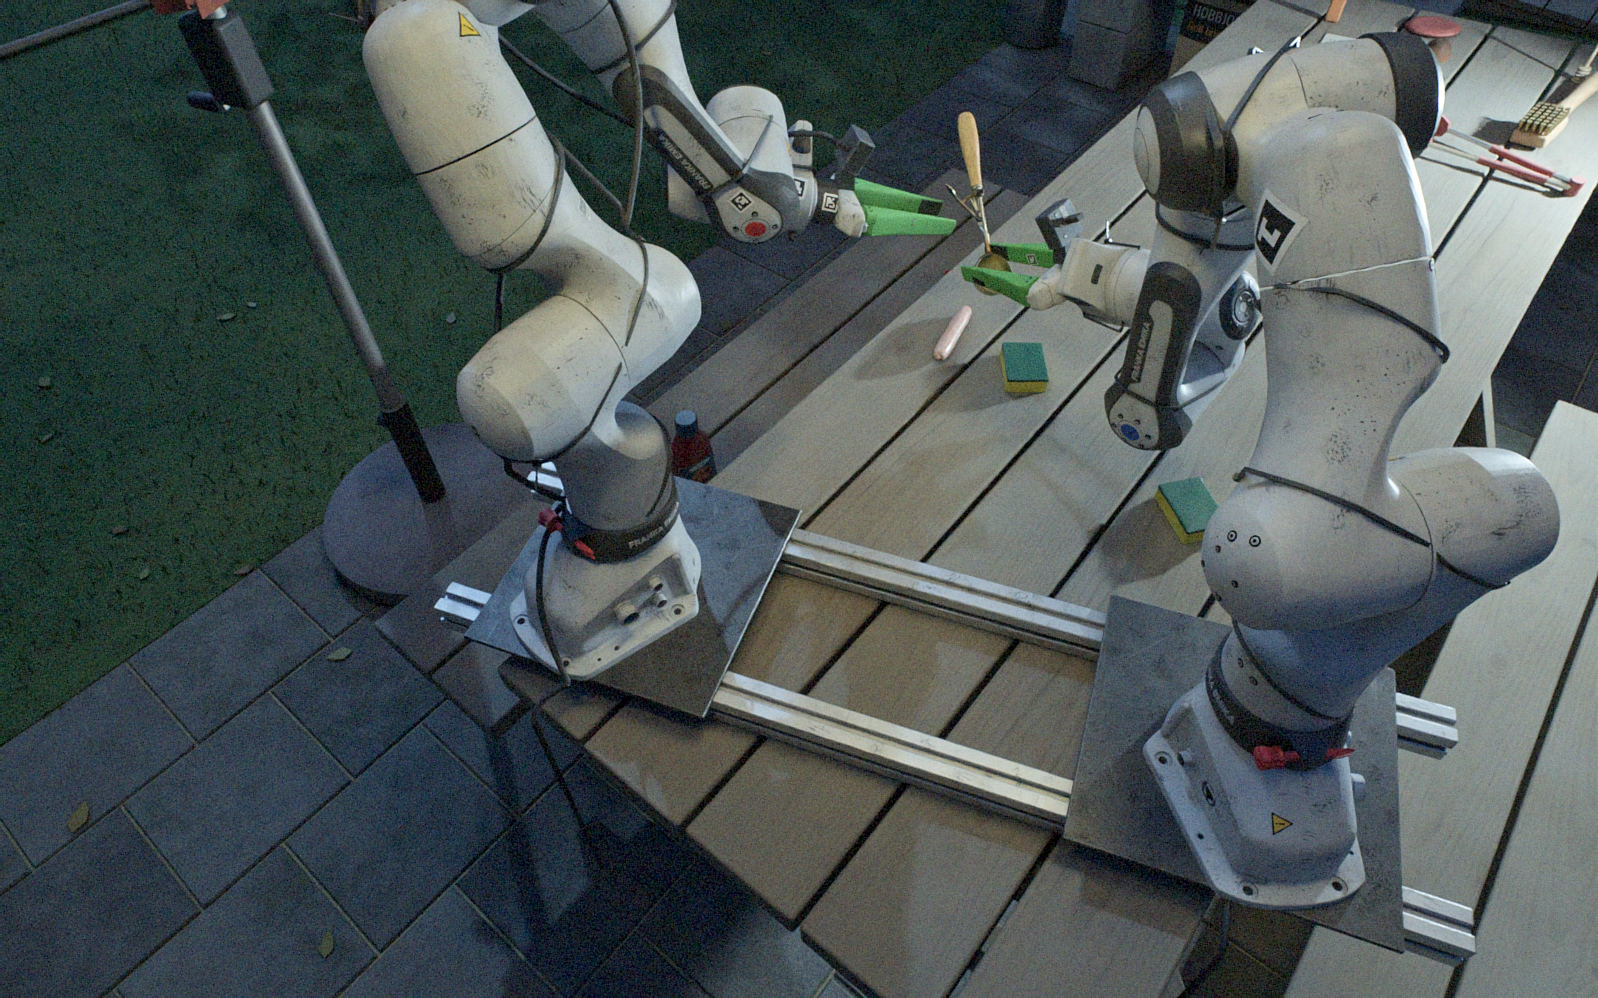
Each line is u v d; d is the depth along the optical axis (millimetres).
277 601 2117
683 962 1611
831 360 1901
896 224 1243
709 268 2846
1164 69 3545
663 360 925
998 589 1125
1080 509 1251
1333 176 663
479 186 771
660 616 1097
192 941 1659
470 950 1635
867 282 2057
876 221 1224
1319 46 746
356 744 1890
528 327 840
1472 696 1391
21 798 1841
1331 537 671
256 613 2098
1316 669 784
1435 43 1966
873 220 1222
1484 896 1232
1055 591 1194
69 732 1927
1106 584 1174
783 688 1096
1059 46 3688
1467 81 1925
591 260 839
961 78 3545
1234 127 731
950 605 1126
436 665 1483
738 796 1015
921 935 919
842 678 1103
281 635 2059
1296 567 672
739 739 1057
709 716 1072
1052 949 907
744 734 1061
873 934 921
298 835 1774
